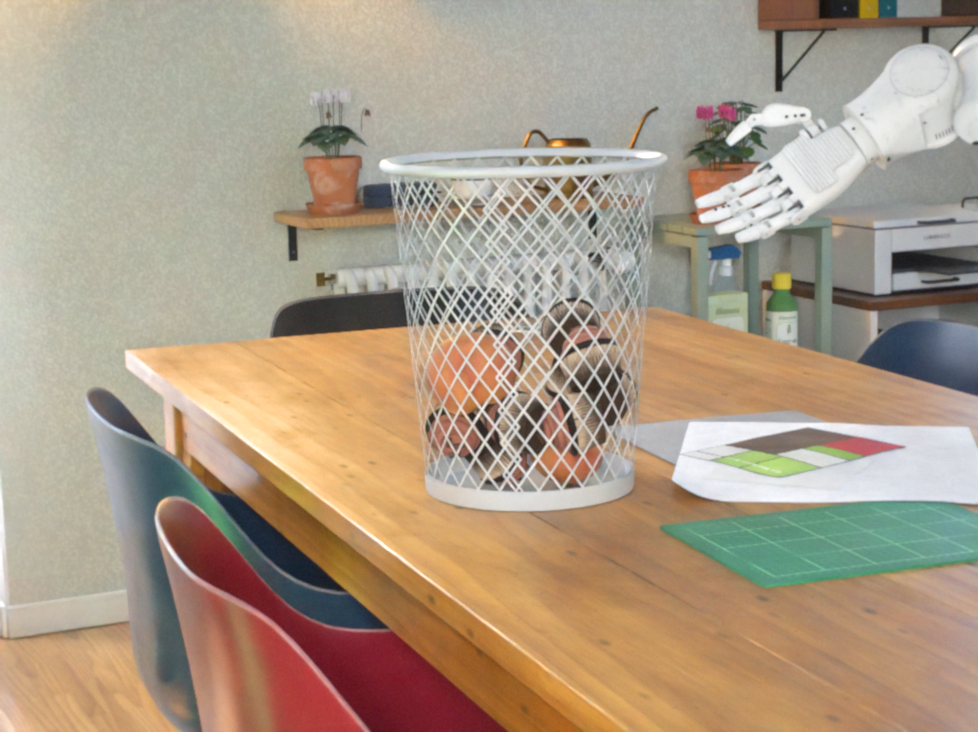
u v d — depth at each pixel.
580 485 1.938
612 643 1.514
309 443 2.278
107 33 3.956
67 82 3.937
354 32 4.178
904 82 1.977
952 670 1.432
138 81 3.997
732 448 2.177
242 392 2.613
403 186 4.197
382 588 2.001
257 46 4.092
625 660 1.473
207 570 1.919
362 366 2.793
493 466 1.928
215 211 4.107
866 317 4.310
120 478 2.245
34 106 3.916
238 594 1.957
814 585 1.656
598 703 1.381
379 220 4.041
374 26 4.195
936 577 1.671
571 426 1.931
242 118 4.102
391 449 2.235
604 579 1.689
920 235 4.388
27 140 3.921
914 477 2.035
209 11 4.038
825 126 2.026
